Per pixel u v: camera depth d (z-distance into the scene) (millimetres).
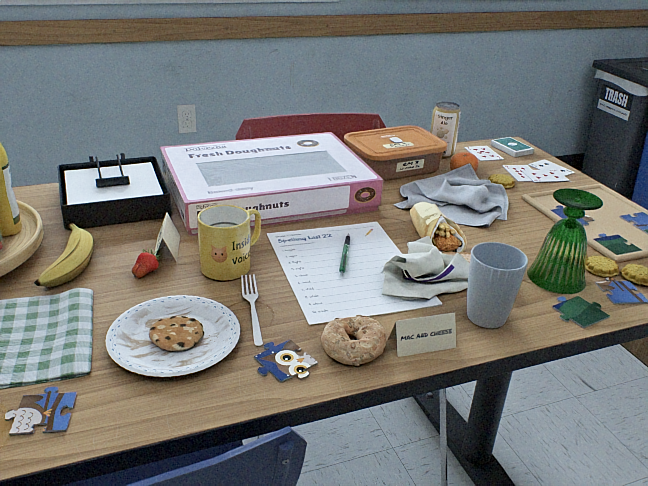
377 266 1075
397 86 2808
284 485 765
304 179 1207
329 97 2711
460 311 977
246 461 665
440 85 2888
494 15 2799
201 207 1111
